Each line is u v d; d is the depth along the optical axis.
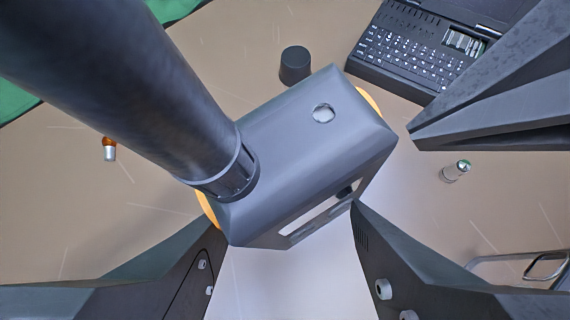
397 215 0.430
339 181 0.071
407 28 0.534
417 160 0.466
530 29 0.055
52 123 0.498
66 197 0.444
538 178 0.453
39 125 0.497
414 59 0.503
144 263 0.076
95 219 0.430
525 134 0.065
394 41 0.520
